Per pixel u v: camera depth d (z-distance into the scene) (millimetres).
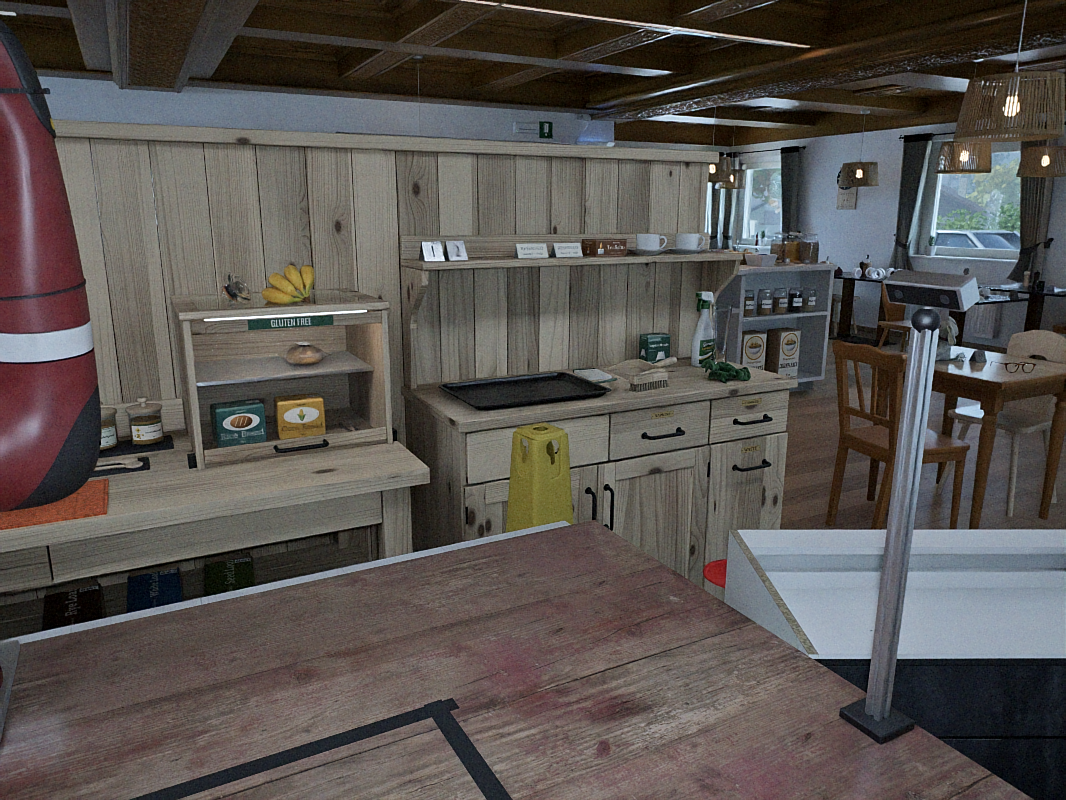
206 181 2084
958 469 3387
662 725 909
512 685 985
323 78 7367
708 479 2505
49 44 6342
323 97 7673
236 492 1685
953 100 8239
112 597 2081
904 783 818
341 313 1900
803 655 1054
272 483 1741
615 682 992
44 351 809
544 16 5859
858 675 1093
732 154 11150
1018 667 1092
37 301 794
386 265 2356
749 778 824
